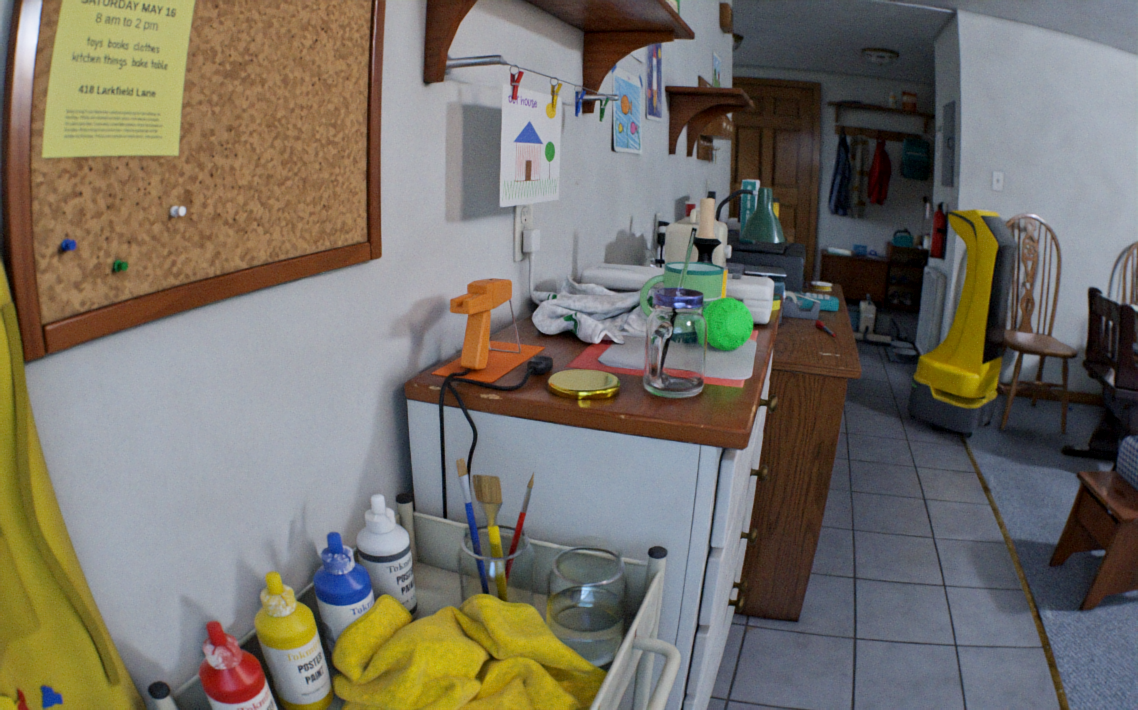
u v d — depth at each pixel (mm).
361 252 709
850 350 1584
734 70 5981
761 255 2173
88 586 389
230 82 491
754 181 2188
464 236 961
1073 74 2792
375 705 521
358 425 768
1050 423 2974
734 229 3198
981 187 3226
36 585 335
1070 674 1223
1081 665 1242
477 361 839
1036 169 3060
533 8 1067
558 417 750
